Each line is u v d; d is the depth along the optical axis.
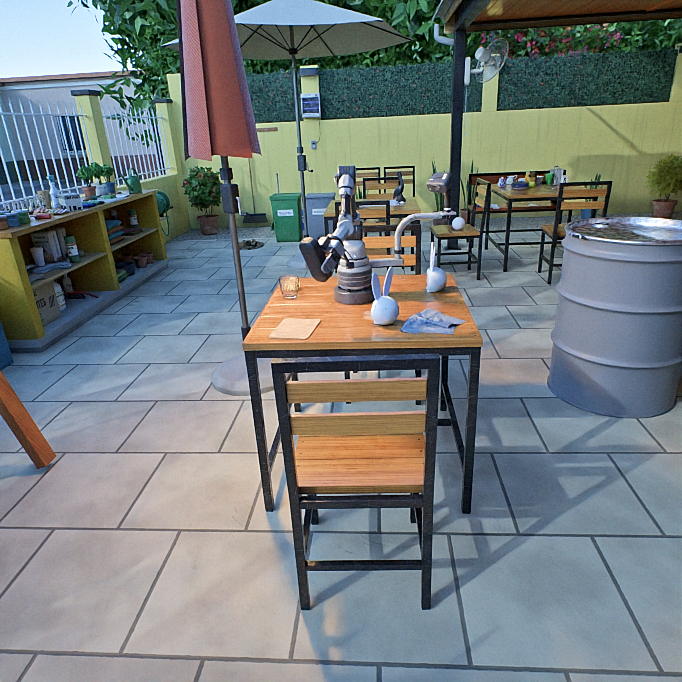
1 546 1.916
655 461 2.197
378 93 7.189
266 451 1.920
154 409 2.820
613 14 4.990
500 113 7.172
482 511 1.967
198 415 2.738
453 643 1.476
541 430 2.454
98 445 2.516
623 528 1.852
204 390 3.000
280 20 3.940
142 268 5.419
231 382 2.928
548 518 1.916
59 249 4.265
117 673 1.441
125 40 9.287
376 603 1.611
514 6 4.495
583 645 1.452
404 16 7.419
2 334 3.415
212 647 1.500
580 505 1.972
